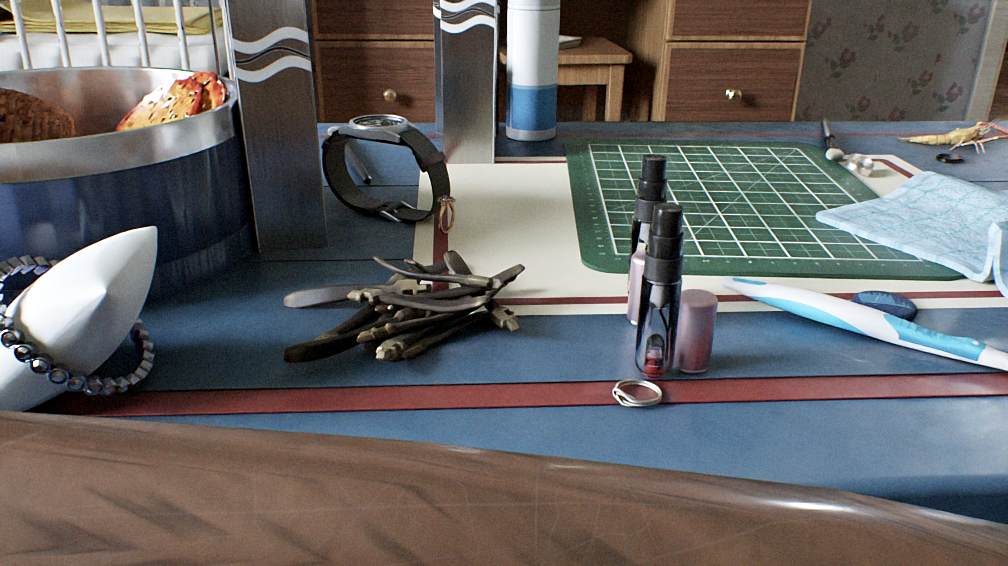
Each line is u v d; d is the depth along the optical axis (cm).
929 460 32.5
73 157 39.4
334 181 57.6
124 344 39.8
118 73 56.4
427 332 40.5
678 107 199.2
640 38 217.3
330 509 12.5
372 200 58.3
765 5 190.9
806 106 247.2
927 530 14.4
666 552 13.0
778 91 199.1
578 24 230.9
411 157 70.1
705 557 13.1
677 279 35.3
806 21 193.1
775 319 43.1
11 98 41.9
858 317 41.1
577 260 49.9
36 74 55.2
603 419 34.9
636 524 13.2
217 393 36.1
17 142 38.4
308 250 51.0
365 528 12.4
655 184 41.2
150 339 40.3
